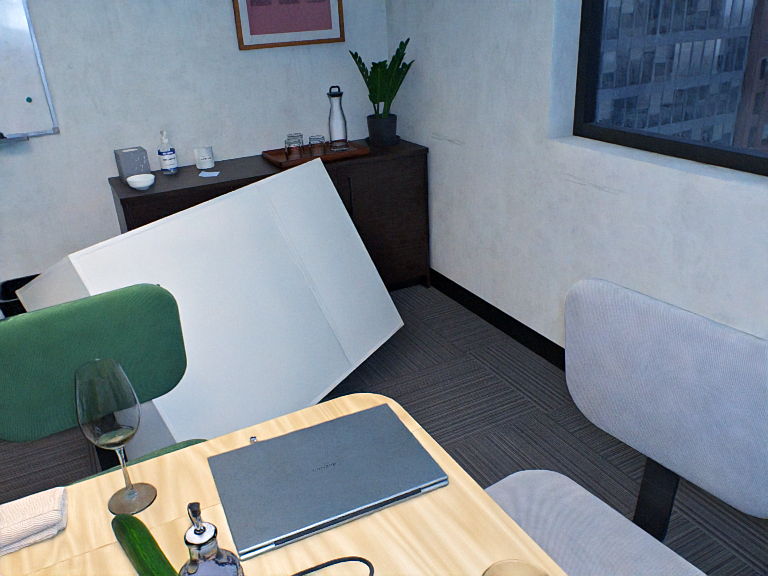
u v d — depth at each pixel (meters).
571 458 2.114
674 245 1.975
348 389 2.553
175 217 1.972
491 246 2.846
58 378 1.390
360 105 3.295
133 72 2.759
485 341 2.848
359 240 2.616
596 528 1.122
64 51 2.617
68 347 1.372
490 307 2.961
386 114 3.154
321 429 1.074
